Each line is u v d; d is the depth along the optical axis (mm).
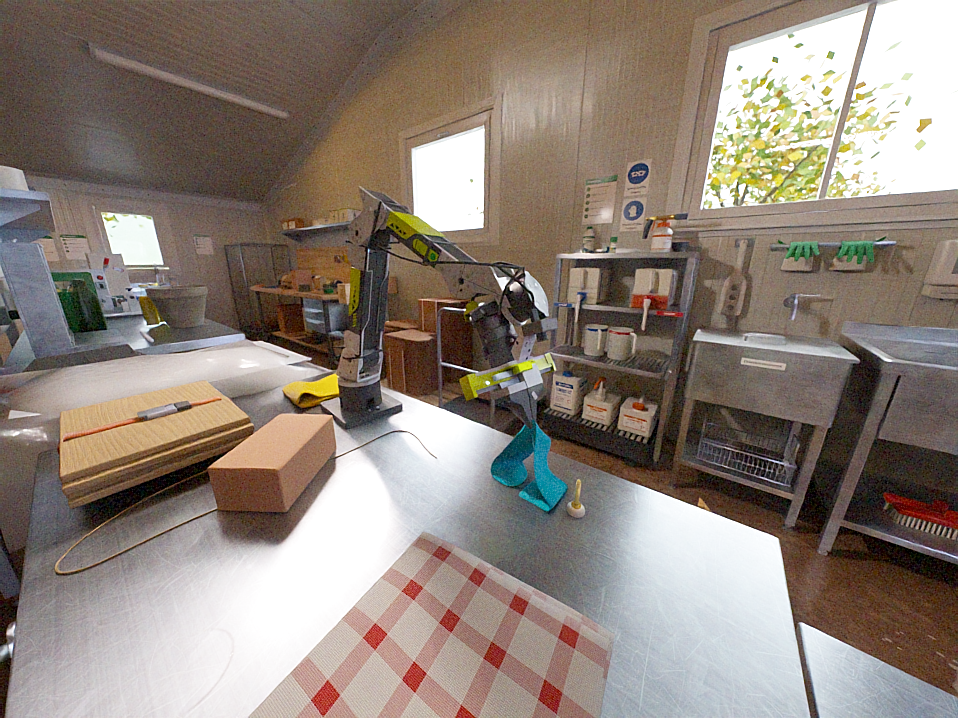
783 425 1829
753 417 1907
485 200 2753
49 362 1047
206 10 2465
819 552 1390
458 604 314
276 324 5353
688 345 2039
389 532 407
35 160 3435
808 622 1121
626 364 1875
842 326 1606
